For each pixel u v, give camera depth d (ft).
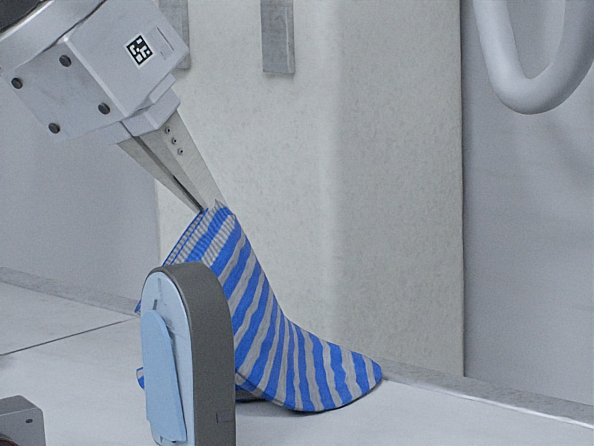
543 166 3.016
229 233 2.160
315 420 2.150
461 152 3.092
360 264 2.860
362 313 2.884
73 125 2.057
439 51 2.978
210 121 2.986
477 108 3.116
